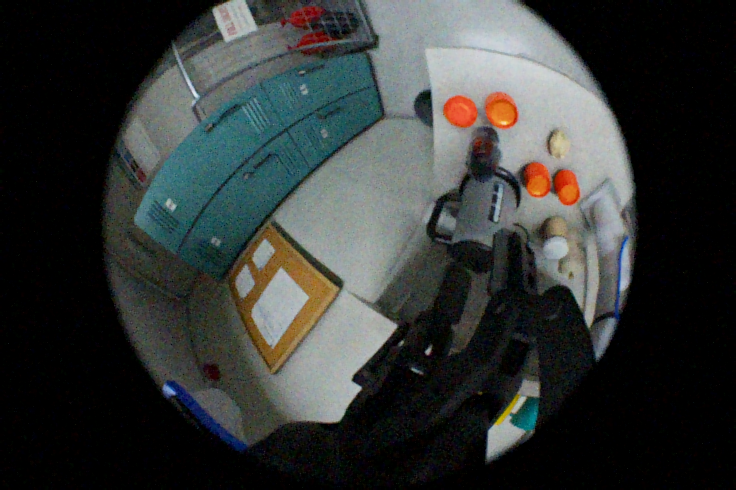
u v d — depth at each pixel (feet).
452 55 0.487
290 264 1.724
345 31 1.618
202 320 1.525
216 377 0.773
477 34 0.916
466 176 1.116
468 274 0.292
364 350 1.063
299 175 2.672
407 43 1.865
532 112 0.429
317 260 1.732
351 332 1.186
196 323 1.495
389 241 1.638
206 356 1.047
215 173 1.440
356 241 1.747
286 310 1.370
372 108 3.389
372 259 1.569
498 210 0.778
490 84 0.501
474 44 1.160
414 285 1.261
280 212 2.509
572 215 0.544
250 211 2.122
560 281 0.702
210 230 1.595
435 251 1.397
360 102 3.014
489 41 0.902
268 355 1.079
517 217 1.063
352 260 1.620
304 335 1.187
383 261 1.525
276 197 2.450
